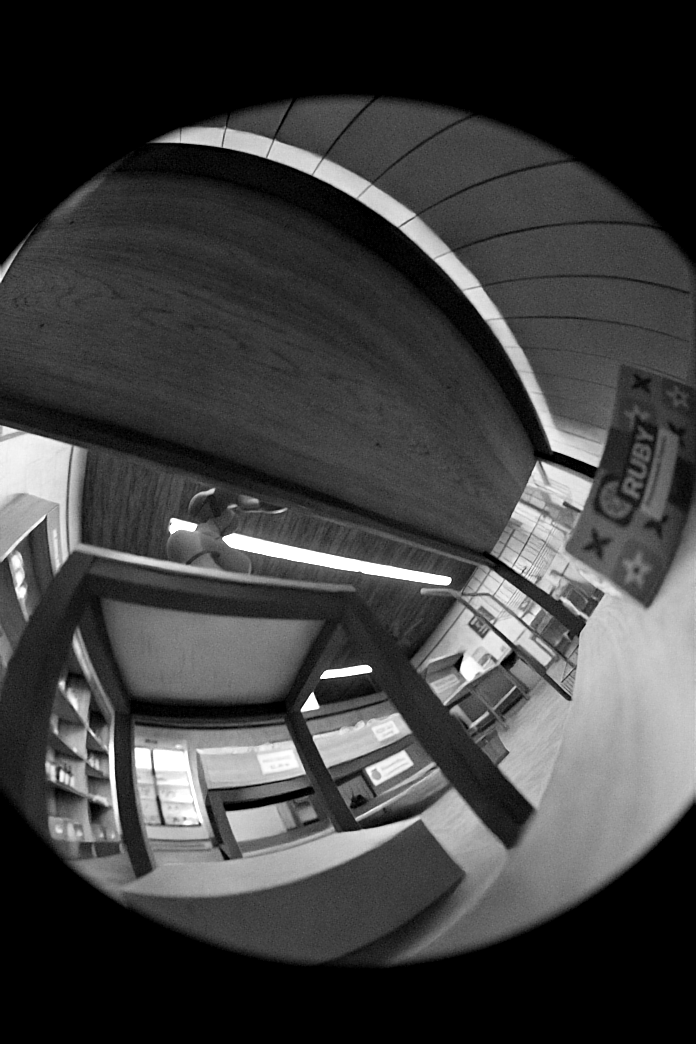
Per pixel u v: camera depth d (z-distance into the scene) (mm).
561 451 713
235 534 2419
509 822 84
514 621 4304
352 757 1136
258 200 111
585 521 156
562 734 554
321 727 4656
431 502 545
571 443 611
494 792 118
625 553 119
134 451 197
